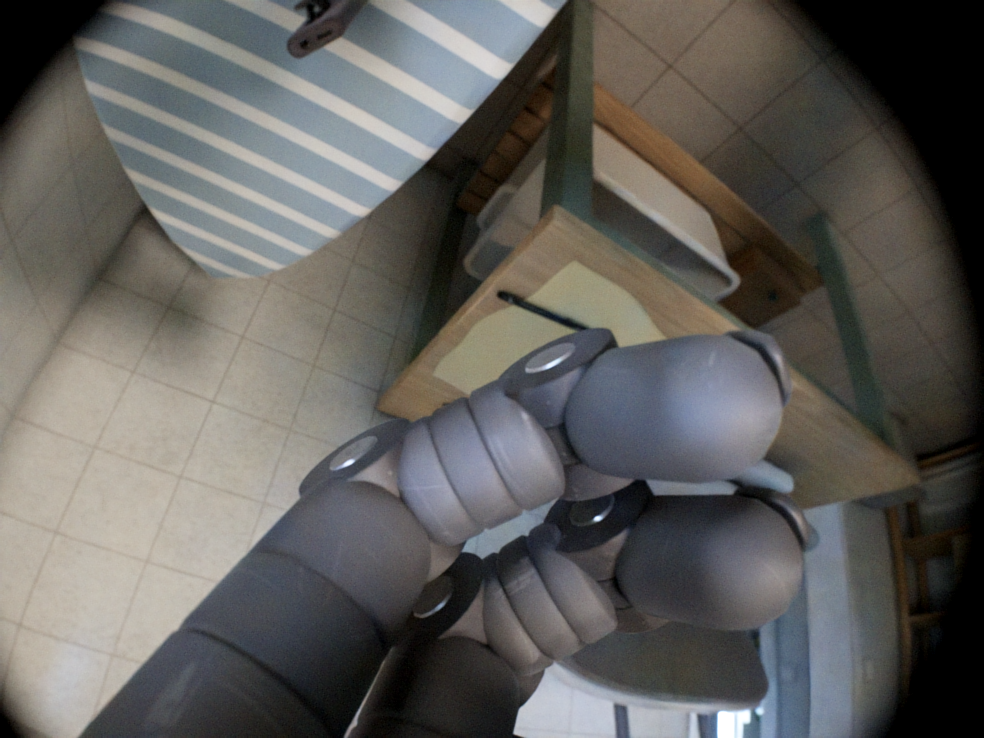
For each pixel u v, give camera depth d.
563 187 0.579
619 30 0.938
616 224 1.149
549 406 0.066
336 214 0.446
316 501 0.065
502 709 0.067
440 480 0.069
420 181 1.312
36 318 0.657
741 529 0.057
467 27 0.283
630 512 0.070
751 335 0.055
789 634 2.232
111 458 0.748
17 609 0.612
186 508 0.781
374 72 0.319
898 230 1.169
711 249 0.963
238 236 0.494
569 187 0.585
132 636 0.680
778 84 0.947
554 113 0.712
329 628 0.051
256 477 0.853
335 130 0.366
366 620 0.055
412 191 1.284
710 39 0.906
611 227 1.160
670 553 0.062
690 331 0.612
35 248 0.582
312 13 0.245
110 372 0.788
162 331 0.855
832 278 1.110
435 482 0.069
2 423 0.655
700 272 1.072
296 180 0.417
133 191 0.818
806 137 1.036
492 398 0.070
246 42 0.309
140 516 0.742
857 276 1.353
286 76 0.330
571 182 0.591
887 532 2.104
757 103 1.001
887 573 1.975
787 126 1.027
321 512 0.063
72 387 0.750
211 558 0.774
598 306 0.604
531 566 0.075
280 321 0.976
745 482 0.870
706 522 0.060
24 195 0.504
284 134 0.376
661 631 0.829
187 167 0.419
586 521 0.074
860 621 1.712
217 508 0.805
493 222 0.956
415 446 0.071
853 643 1.620
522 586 0.074
